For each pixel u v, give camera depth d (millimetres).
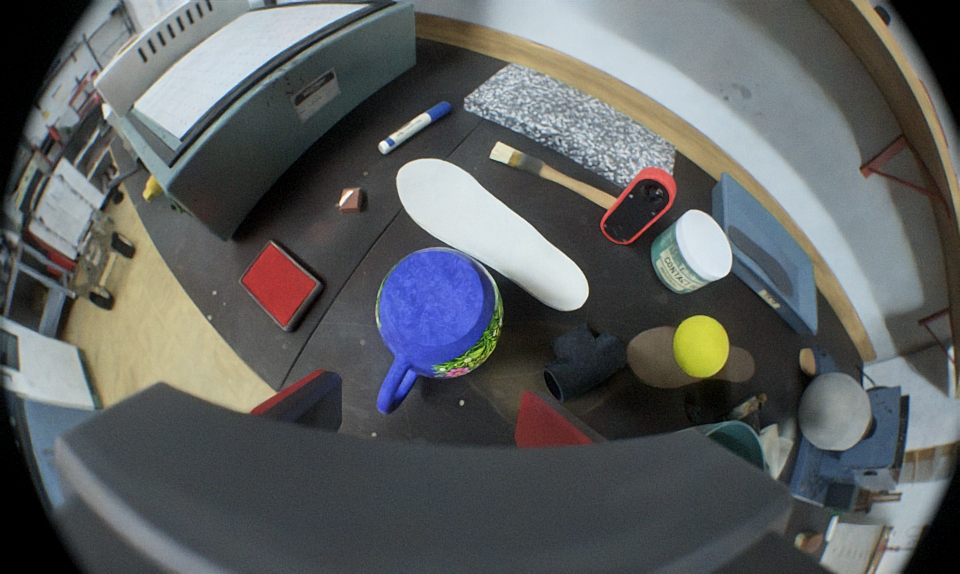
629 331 315
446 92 405
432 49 453
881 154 132
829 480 237
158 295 980
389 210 324
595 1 299
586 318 313
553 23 371
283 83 220
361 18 257
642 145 395
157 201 283
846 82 120
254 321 263
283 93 230
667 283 334
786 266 405
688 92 358
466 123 384
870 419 143
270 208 306
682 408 294
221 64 209
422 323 168
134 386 787
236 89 197
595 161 367
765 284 334
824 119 203
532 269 317
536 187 360
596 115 401
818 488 246
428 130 372
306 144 315
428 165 343
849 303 361
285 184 319
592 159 367
